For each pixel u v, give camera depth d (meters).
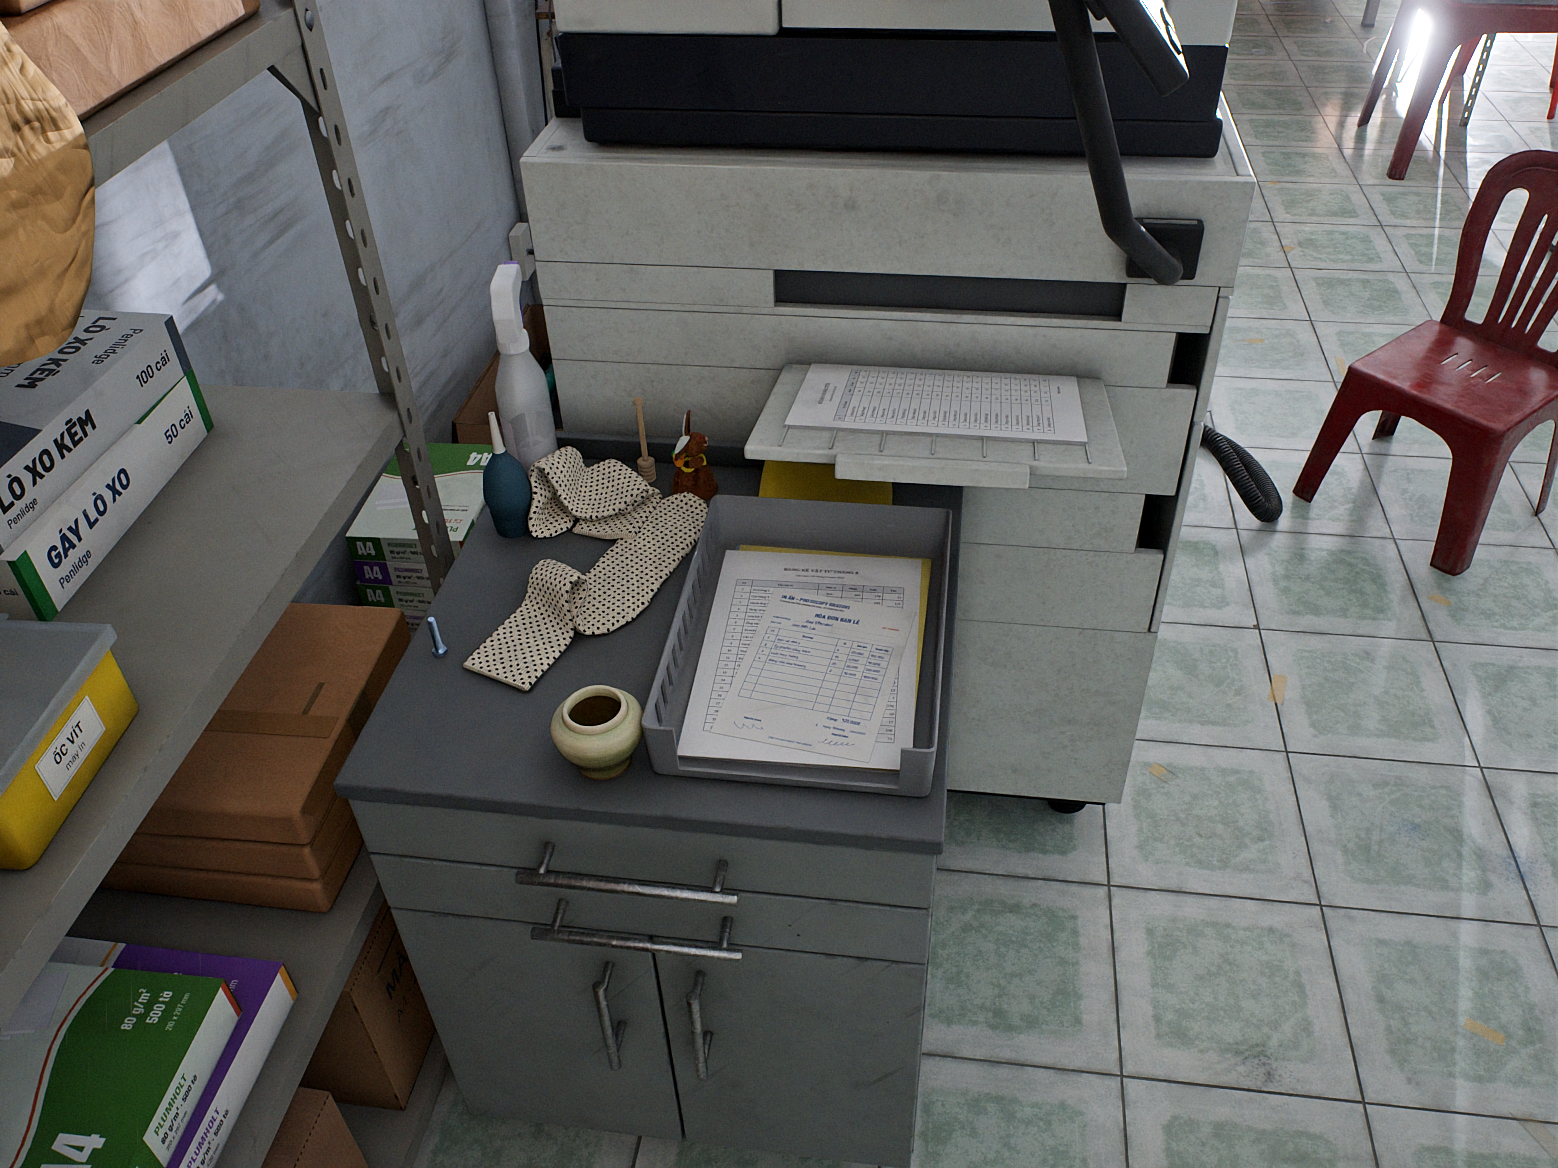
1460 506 2.281
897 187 1.284
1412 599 2.295
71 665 0.943
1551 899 1.784
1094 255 1.301
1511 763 1.984
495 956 1.269
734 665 1.203
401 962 1.458
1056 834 1.901
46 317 0.770
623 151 1.336
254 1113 1.130
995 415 1.263
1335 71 4.569
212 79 0.941
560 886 1.099
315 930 1.281
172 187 1.707
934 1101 1.579
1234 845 1.875
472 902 1.213
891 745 1.117
